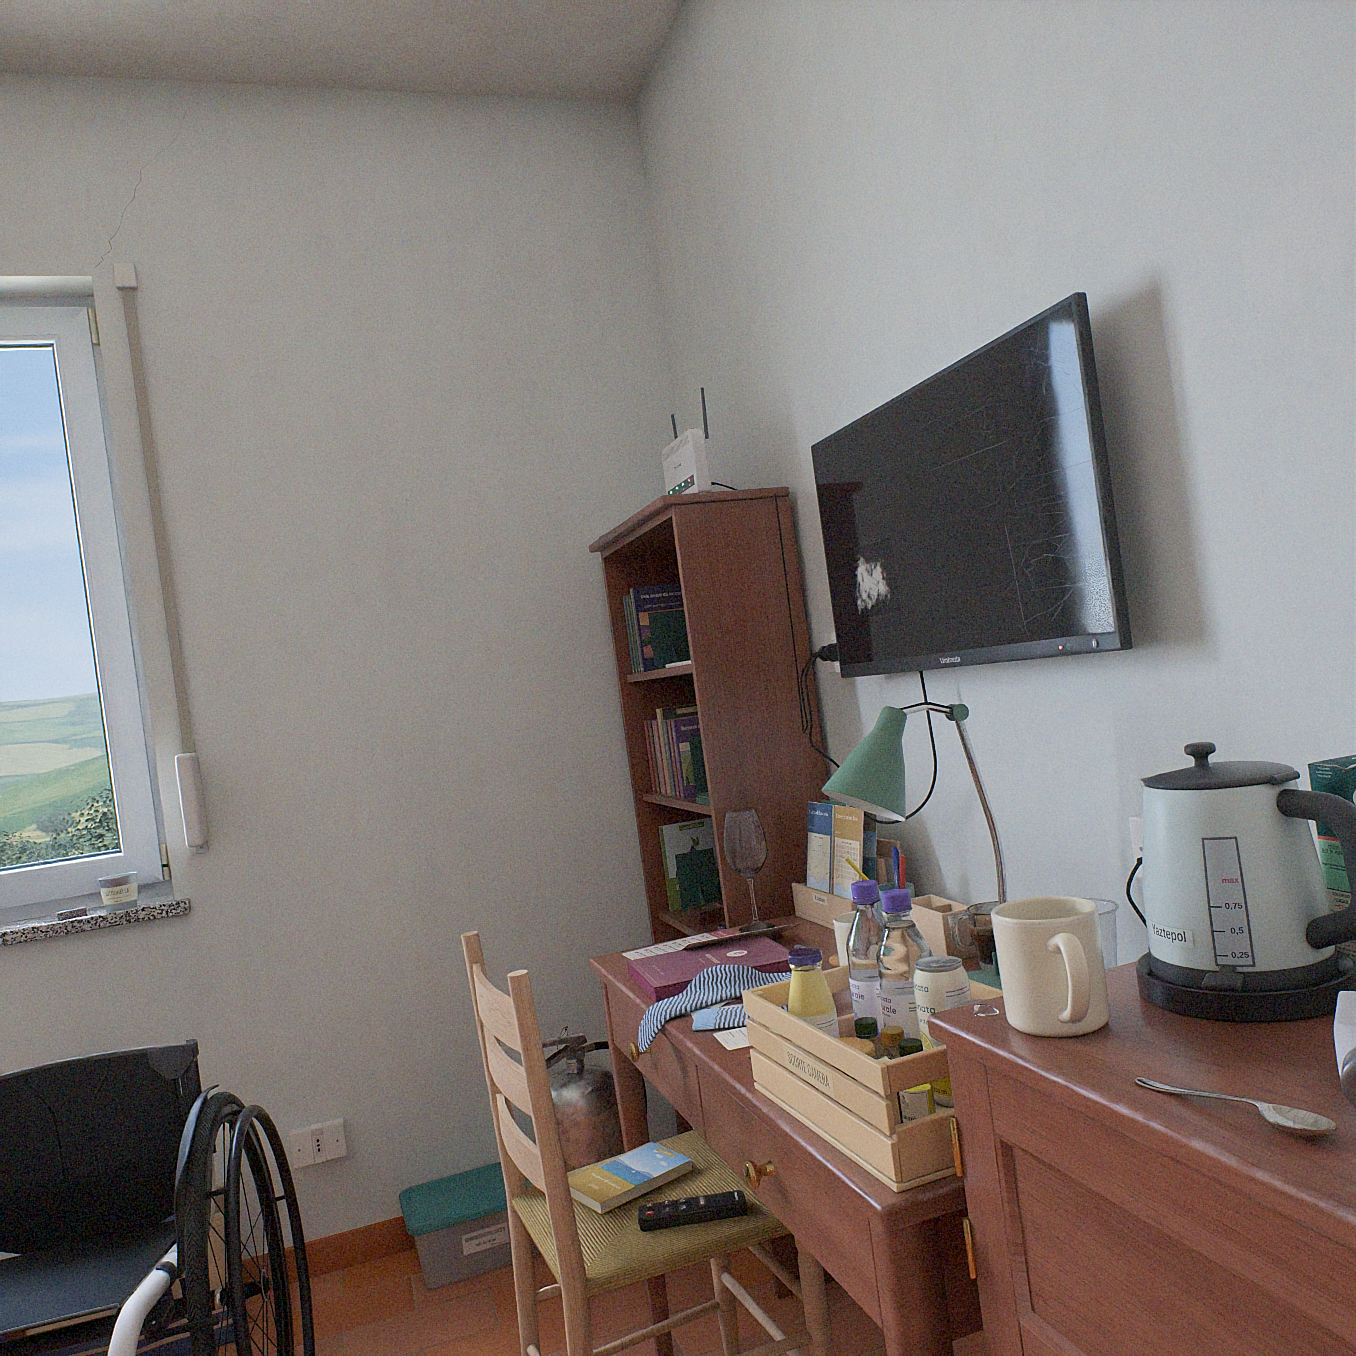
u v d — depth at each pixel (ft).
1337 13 3.285
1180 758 4.271
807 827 6.888
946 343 5.399
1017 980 2.769
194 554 7.972
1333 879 2.914
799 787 7.135
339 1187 8.113
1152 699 4.374
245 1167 7.914
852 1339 6.437
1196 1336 2.250
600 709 8.897
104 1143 6.074
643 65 8.673
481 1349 6.832
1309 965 2.677
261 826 8.042
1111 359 4.351
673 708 8.245
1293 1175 1.926
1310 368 3.521
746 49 7.083
